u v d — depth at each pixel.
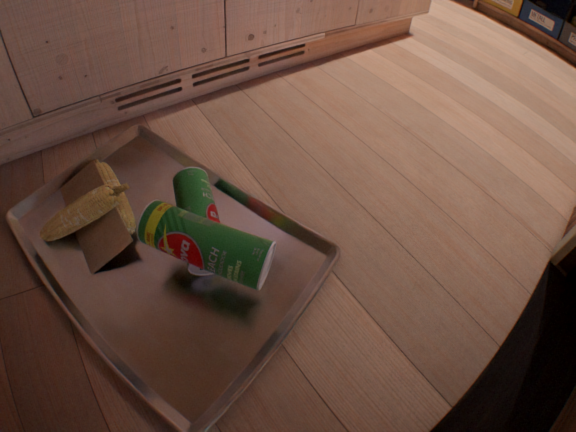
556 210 0.497
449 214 0.535
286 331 0.379
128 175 0.632
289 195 0.595
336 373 0.341
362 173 0.632
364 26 0.975
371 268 0.467
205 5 0.664
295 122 0.764
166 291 0.445
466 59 1.056
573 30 1.066
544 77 0.982
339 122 0.763
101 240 0.487
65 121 0.683
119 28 0.595
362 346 0.368
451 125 0.748
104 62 0.616
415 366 0.330
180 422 0.285
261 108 0.809
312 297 0.418
